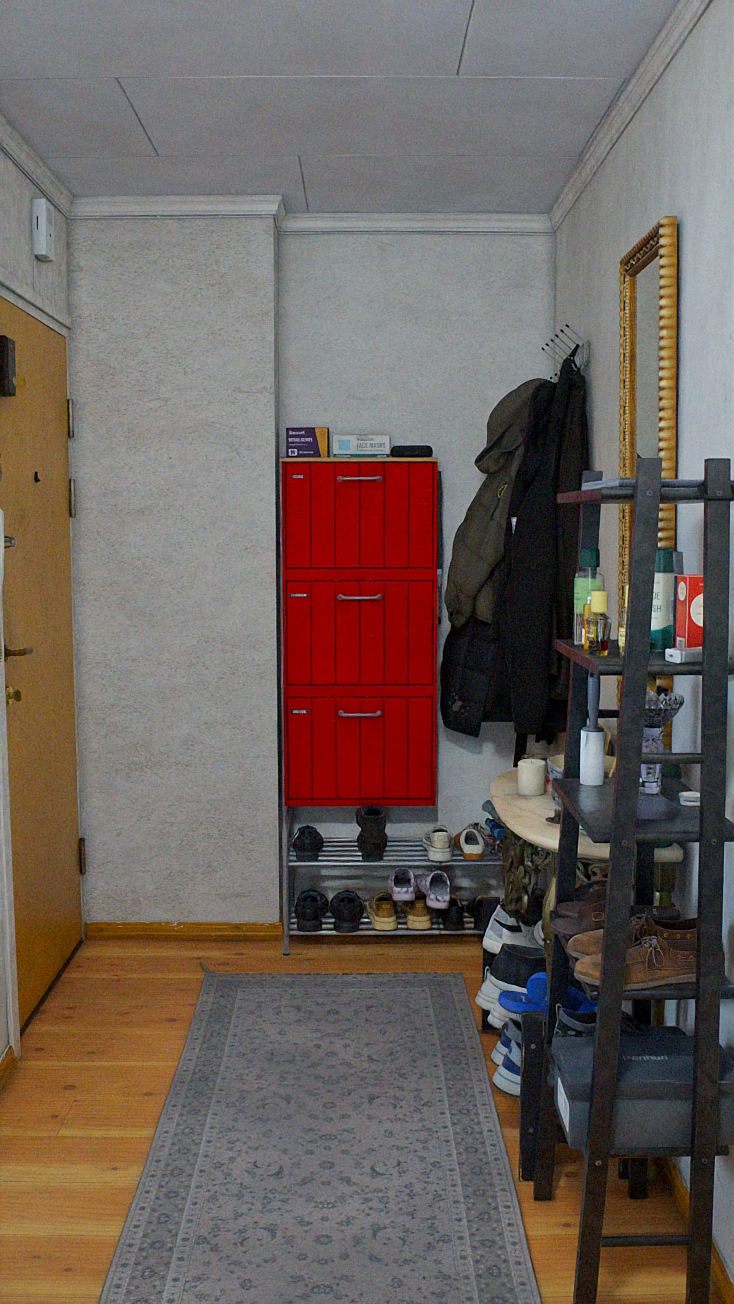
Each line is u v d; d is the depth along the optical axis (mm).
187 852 3946
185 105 2879
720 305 2148
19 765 3208
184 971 3676
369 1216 2343
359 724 3946
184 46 2512
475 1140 2643
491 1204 2383
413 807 4159
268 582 3851
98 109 2898
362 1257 2206
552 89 2772
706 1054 1905
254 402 3789
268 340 3768
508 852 2807
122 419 3791
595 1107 1913
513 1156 2580
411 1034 3204
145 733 3902
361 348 3988
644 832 1894
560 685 3362
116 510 3822
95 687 3884
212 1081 2931
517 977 2688
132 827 3935
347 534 3876
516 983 2691
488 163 3361
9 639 3119
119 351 3768
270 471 3813
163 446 3801
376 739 3950
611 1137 1950
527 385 3762
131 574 3845
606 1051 1903
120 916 3968
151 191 3637
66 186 3569
